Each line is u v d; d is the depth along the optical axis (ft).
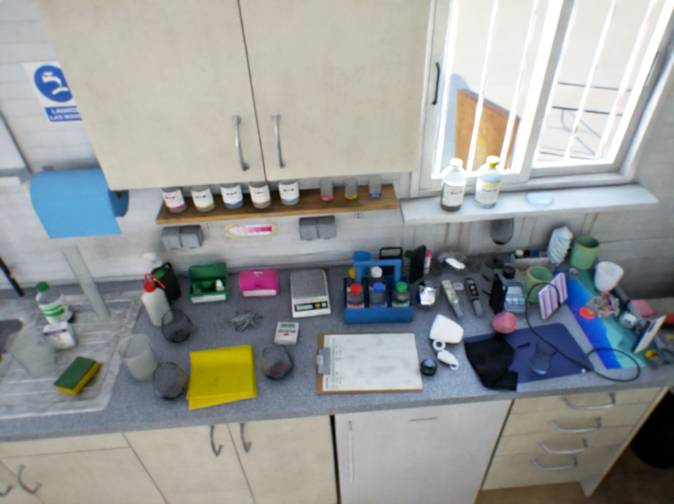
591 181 5.380
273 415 4.392
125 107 3.466
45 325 5.299
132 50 3.218
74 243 5.426
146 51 3.229
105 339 5.125
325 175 3.967
